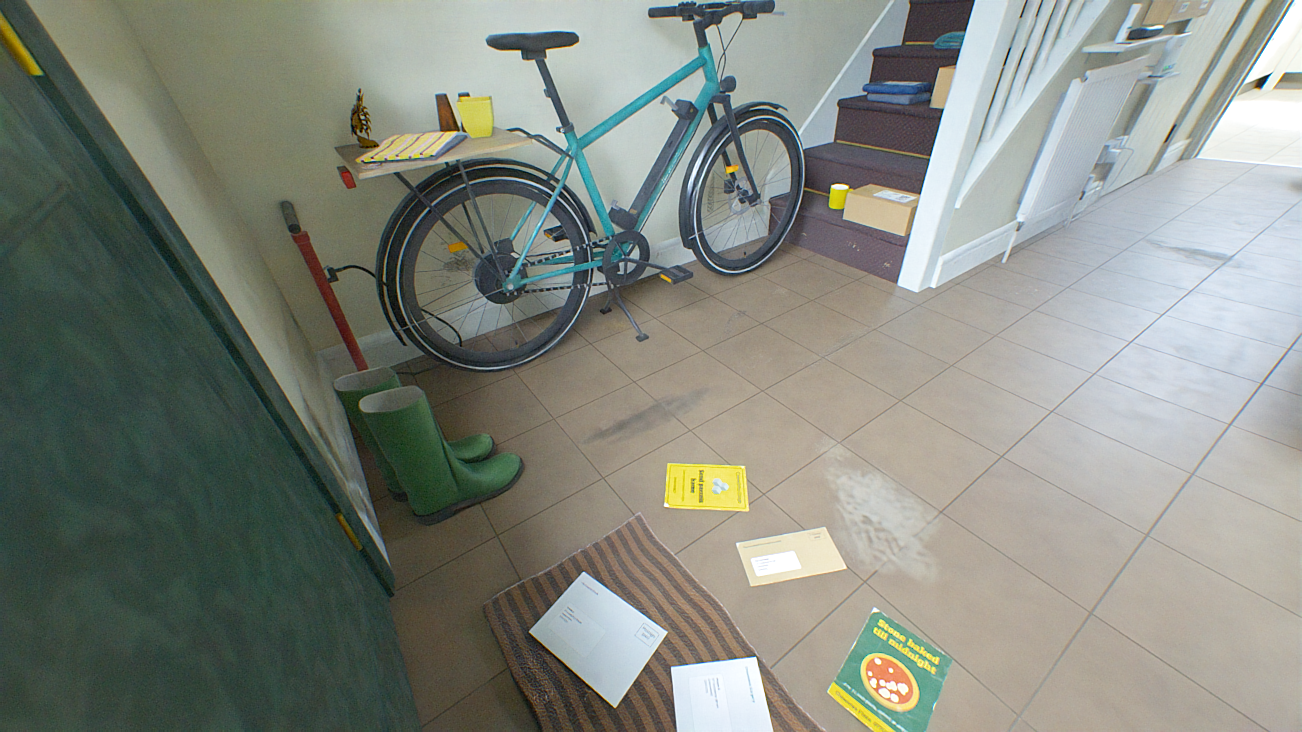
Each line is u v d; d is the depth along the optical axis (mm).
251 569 485
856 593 1038
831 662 931
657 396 1598
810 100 2446
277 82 1305
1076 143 2116
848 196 2200
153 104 976
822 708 872
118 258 504
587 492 1289
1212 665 916
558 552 1148
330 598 688
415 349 1829
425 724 877
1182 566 1067
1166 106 2839
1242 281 2051
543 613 1024
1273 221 2526
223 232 1048
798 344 1809
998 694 882
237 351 703
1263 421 1406
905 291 2106
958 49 2224
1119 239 2449
